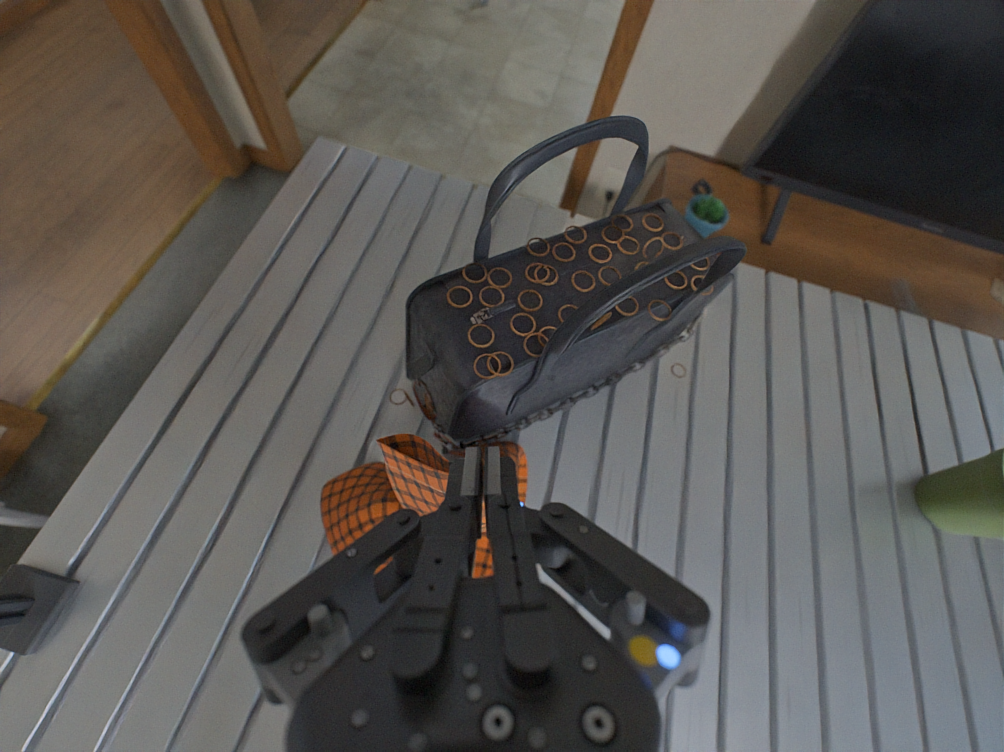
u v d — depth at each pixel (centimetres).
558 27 234.3
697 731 39.8
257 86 138.6
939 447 55.9
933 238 113.1
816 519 49.9
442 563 11.8
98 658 36.8
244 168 164.7
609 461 49.7
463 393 31.6
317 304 53.6
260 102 142.9
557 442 51.1
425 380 40.6
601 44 232.5
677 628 10.5
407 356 43.6
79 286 138.0
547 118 201.1
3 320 130.4
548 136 195.9
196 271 145.3
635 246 38.1
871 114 83.7
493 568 12.9
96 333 132.2
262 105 143.9
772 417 54.8
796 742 40.4
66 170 156.1
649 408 54.5
